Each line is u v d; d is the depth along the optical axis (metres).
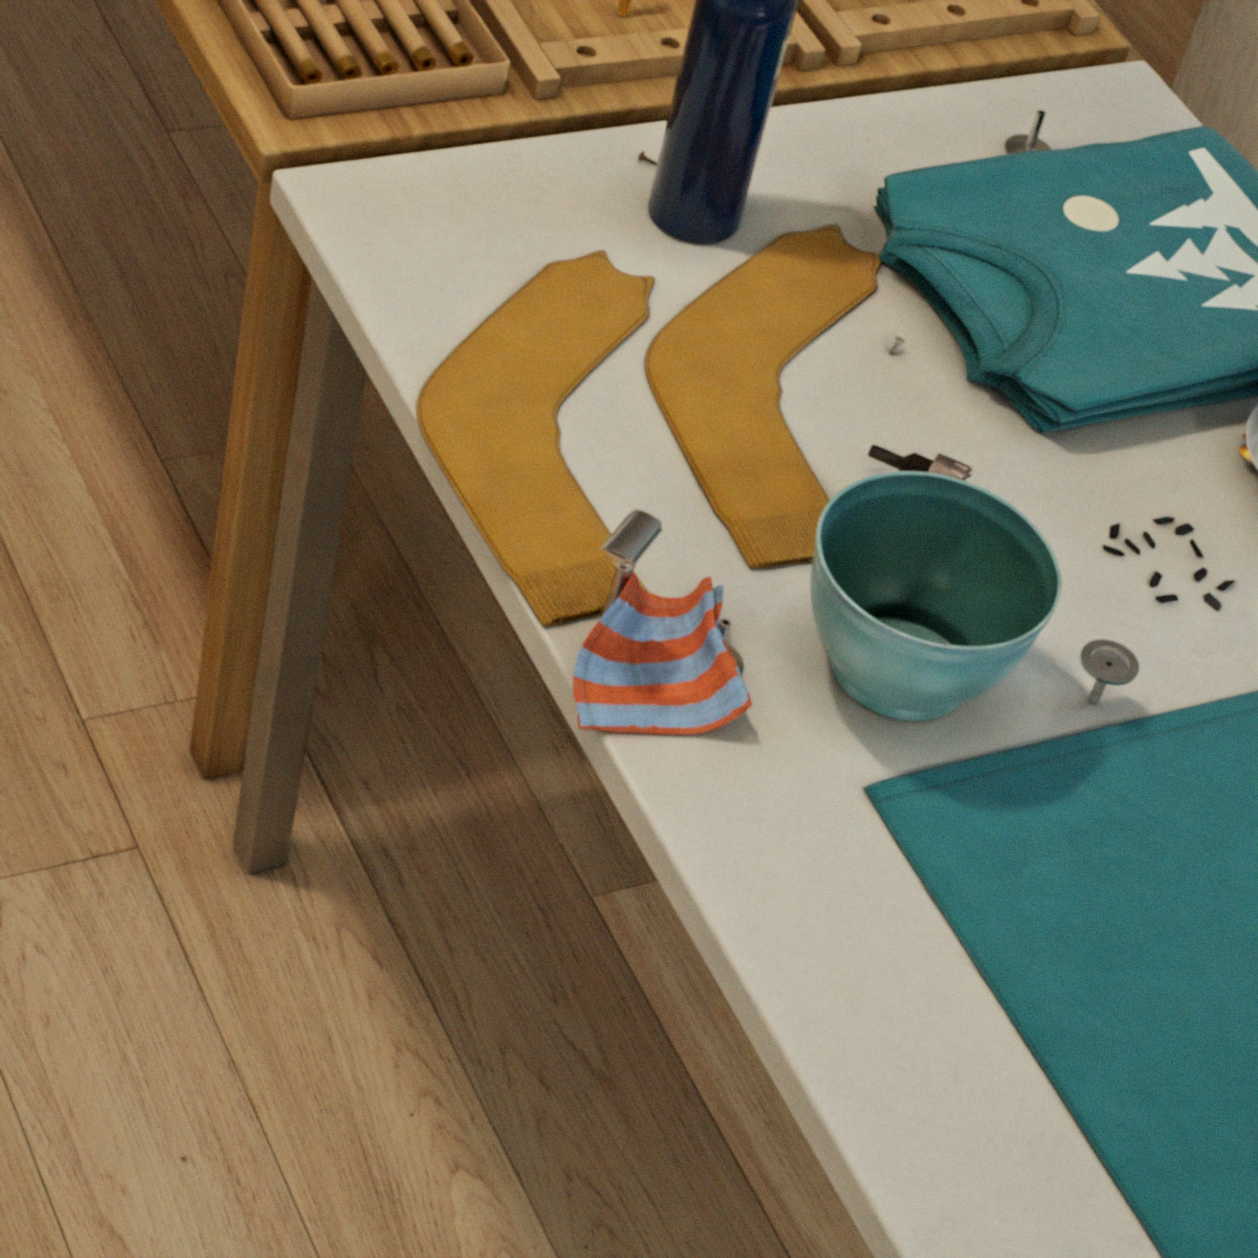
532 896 2.817
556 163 2.343
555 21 2.481
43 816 2.776
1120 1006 1.837
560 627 1.985
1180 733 2.015
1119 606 2.101
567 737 2.968
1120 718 2.022
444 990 2.720
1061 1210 1.727
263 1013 2.665
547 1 2.499
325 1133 2.588
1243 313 2.308
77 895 2.719
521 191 2.310
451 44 2.389
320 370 2.348
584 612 1.990
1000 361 2.220
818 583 1.931
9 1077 2.569
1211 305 2.308
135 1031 2.626
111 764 2.835
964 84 2.527
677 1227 2.587
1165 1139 1.771
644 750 1.921
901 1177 1.722
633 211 2.318
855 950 1.836
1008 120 2.502
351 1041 2.662
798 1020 1.789
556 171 2.336
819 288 2.286
